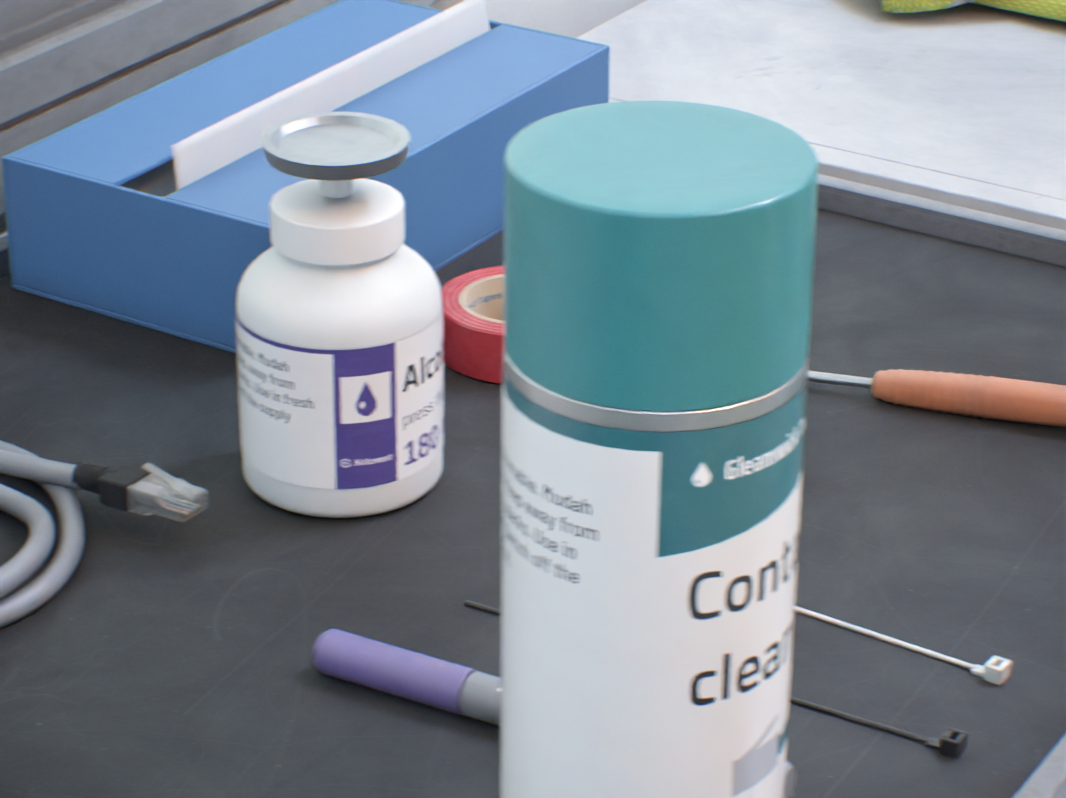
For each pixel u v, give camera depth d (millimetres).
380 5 1147
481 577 838
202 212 956
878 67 1323
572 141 602
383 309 843
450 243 1039
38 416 929
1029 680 790
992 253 1055
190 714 771
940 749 756
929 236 1069
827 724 769
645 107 620
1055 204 1176
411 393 858
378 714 772
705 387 585
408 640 806
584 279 578
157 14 1107
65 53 1065
